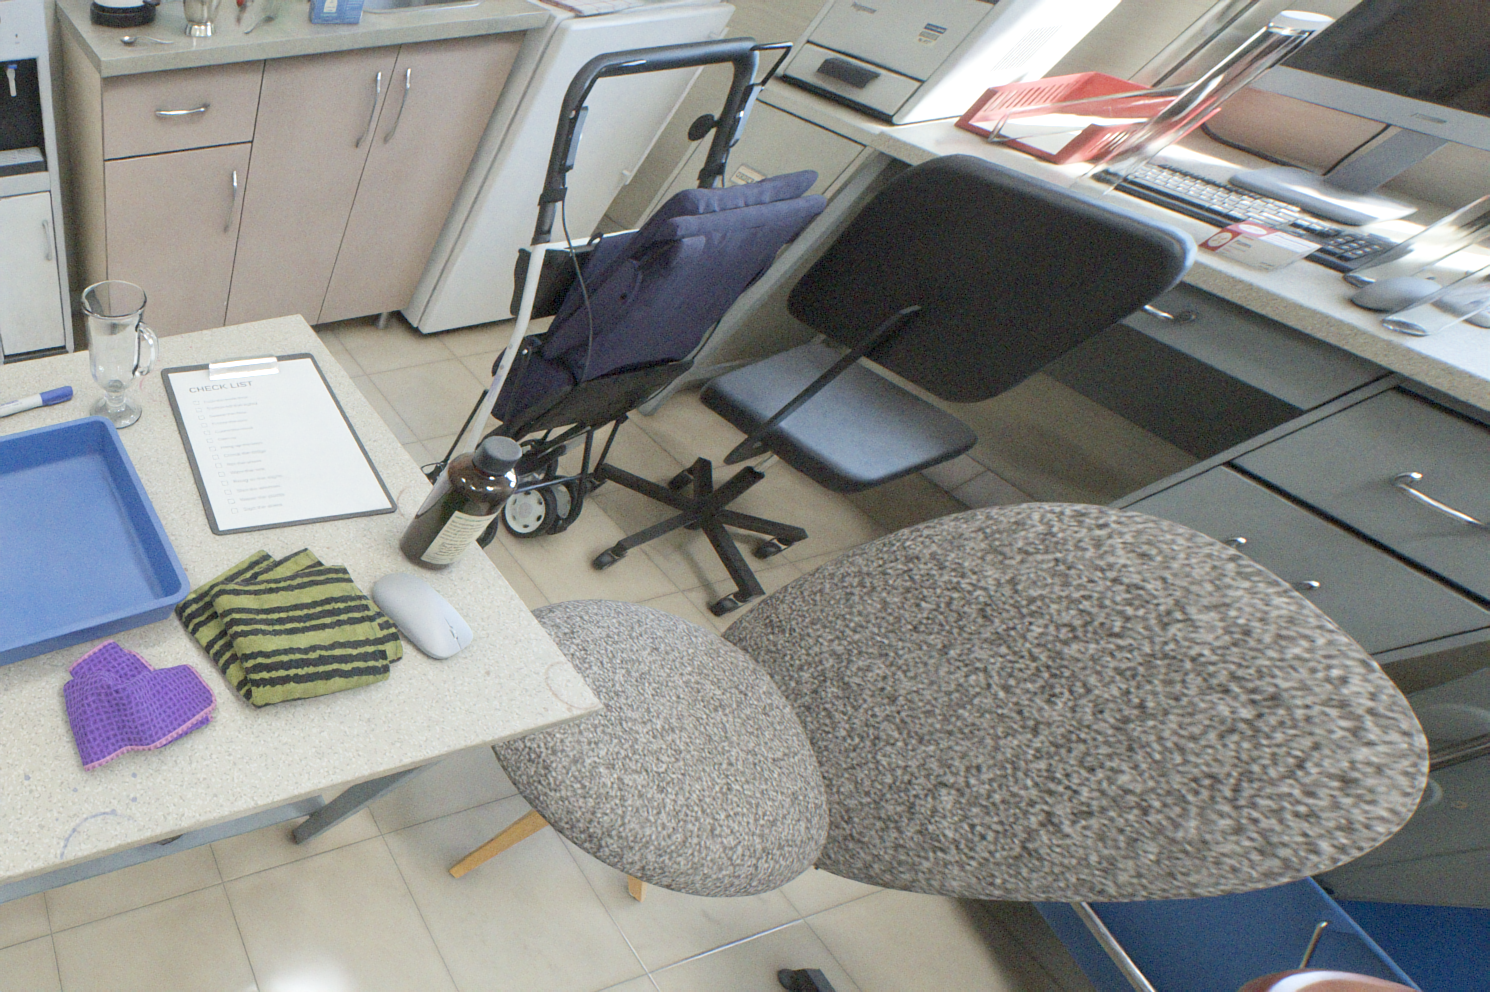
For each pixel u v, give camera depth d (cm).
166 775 47.6
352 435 68.4
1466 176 106.3
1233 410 129.5
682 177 173.2
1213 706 55.5
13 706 51.0
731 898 116.7
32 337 198.4
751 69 103.4
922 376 99.9
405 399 199.5
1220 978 86.5
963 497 171.1
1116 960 94.3
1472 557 86.6
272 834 124.4
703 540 165.1
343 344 216.6
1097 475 149.5
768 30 187.9
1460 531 87.0
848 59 141.3
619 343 109.5
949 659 71.9
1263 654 54.4
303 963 111.8
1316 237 100.3
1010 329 89.7
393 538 60.5
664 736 81.7
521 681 51.6
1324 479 95.2
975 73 130.2
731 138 107.9
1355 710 50.3
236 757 48.3
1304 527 97.5
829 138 143.1
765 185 95.3
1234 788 53.5
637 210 235.4
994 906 115.3
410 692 51.2
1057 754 62.8
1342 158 110.7
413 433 190.4
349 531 61.1
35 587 57.3
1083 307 83.3
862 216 99.0
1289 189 109.7
